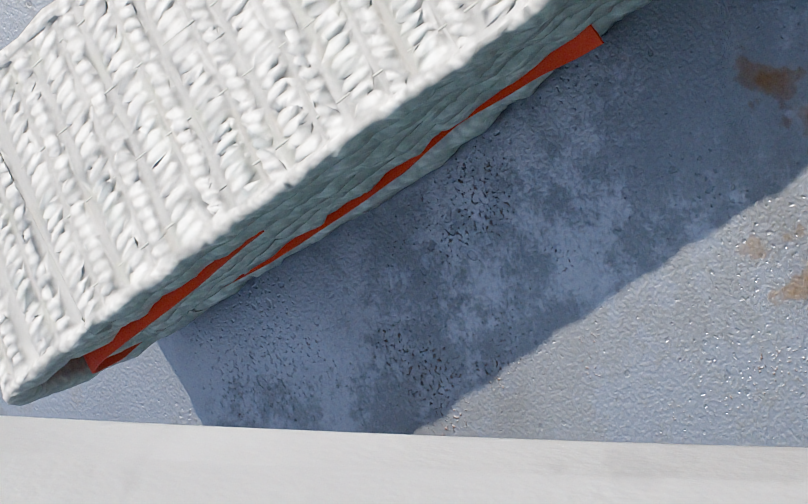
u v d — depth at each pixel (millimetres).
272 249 318
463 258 312
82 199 299
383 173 303
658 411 295
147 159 290
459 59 254
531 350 308
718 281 284
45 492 57
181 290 309
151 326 333
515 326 309
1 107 306
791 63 268
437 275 316
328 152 269
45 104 300
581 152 294
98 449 60
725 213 281
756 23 270
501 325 310
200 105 282
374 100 264
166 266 291
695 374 290
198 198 286
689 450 64
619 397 299
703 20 276
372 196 313
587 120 292
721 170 279
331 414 338
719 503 58
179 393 361
